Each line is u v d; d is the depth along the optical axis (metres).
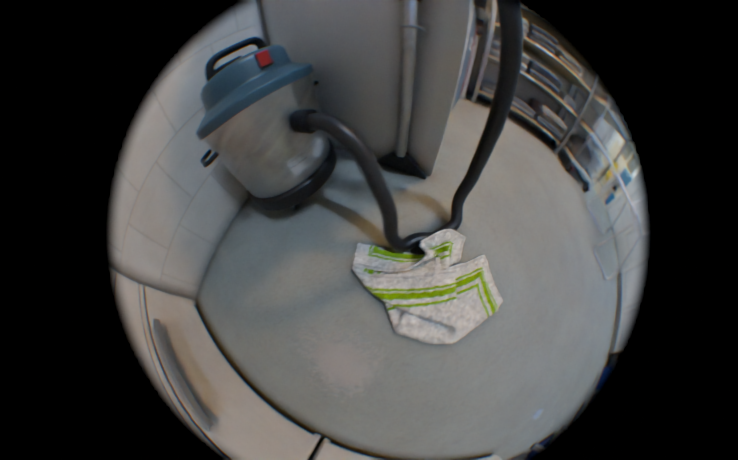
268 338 0.289
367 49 0.186
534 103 0.577
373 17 0.099
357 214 0.425
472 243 0.382
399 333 0.292
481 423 0.147
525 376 0.194
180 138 0.120
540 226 0.395
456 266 0.340
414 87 0.249
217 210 0.360
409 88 0.230
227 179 0.356
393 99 0.300
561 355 0.173
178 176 0.168
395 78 0.244
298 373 0.256
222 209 0.380
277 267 0.369
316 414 0.201
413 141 0.393
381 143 0.453
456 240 0.377
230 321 0.295
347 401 0.228
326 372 0.263
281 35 0.127
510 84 0.090
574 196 0.477
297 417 0.186
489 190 0.456
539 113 0.552
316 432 0.165
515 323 0.281
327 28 0.130
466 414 0.181
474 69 0.745
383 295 0.311
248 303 0.324
